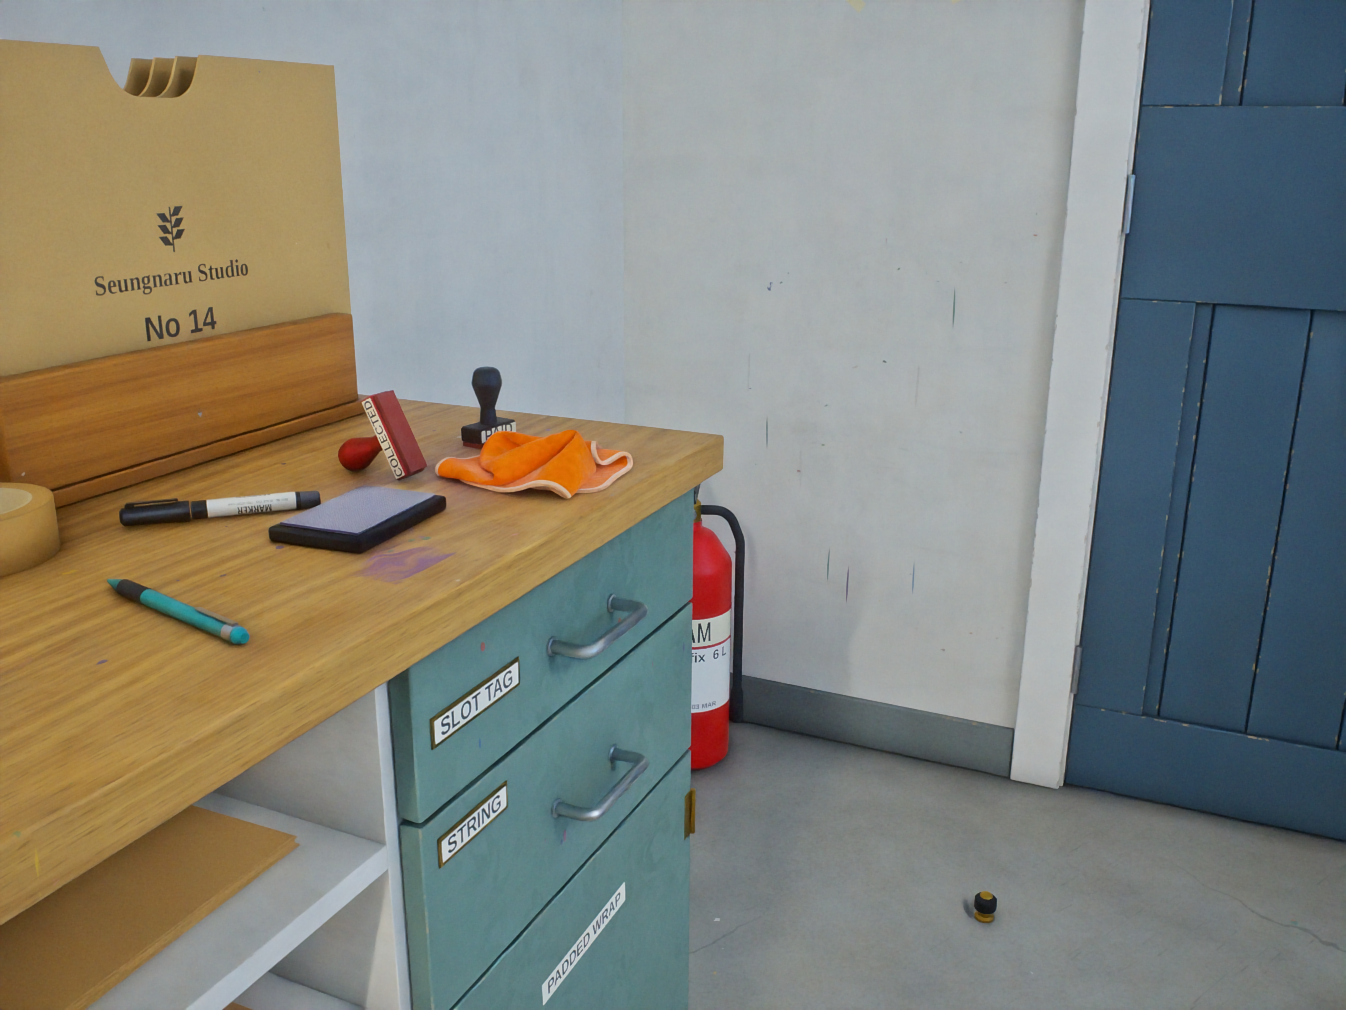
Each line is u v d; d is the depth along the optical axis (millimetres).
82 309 892
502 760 843
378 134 1581
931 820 2070
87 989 613
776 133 2087
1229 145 1797
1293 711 1985
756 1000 1632
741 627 2203
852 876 1911
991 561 2126
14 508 748
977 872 1922
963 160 1966
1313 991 1648
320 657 621
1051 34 1860
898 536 2188
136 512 818
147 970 639
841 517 2226
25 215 839
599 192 2156
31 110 832
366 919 784
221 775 558
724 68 2096
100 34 1177
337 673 627
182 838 748
